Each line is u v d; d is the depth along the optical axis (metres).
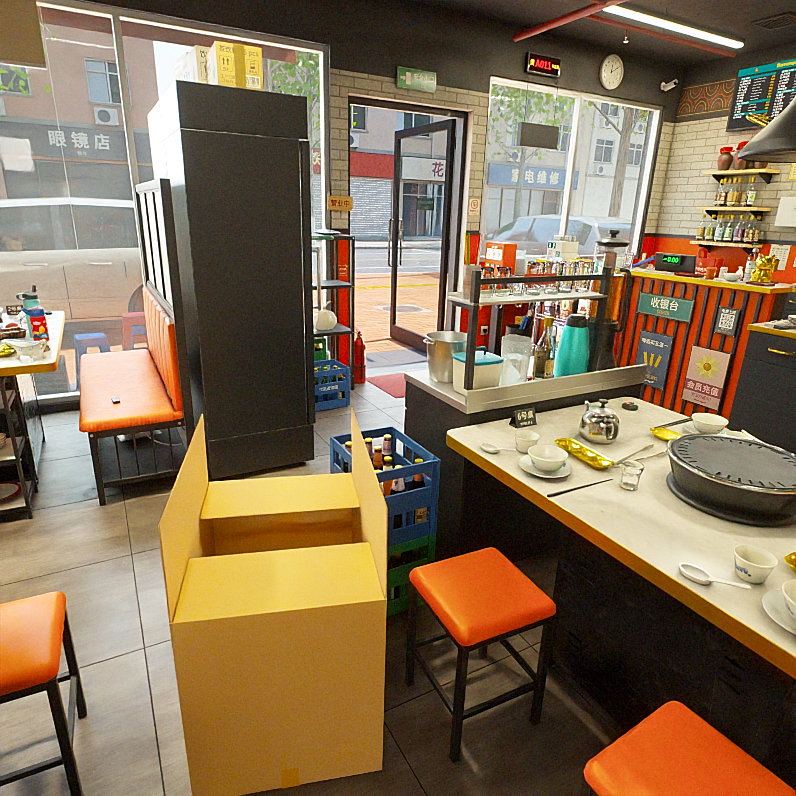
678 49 5.261
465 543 2.071
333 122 4.252
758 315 3.334
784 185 5.147
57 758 1.327
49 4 3.286
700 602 1.066
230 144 2.519
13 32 3.206
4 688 1.202
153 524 2.591
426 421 2.135
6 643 1.288
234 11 3.720
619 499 1.421
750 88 5.238
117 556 2.348
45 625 1.357
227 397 2.868
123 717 1.615
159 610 2.045
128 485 2.941
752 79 5.213
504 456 1.651
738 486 1.283
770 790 1.016
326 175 4.377
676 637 1.378
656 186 6.155
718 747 1.094
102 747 1.525
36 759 1.486
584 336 2.110
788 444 2.983
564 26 4.728
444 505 2.098
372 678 1.371
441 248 5.346
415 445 2.057
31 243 5.291
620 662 1.553
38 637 1.317
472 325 1.792
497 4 4.281
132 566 2.287
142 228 3.665
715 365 3.589
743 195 5.353
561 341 2.151
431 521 1.993
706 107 5.682
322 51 4.090
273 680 1.311
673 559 1.177
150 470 2.889
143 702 1.666
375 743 1.445
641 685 1.497
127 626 1.962
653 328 3.970
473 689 1.749
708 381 3.645
